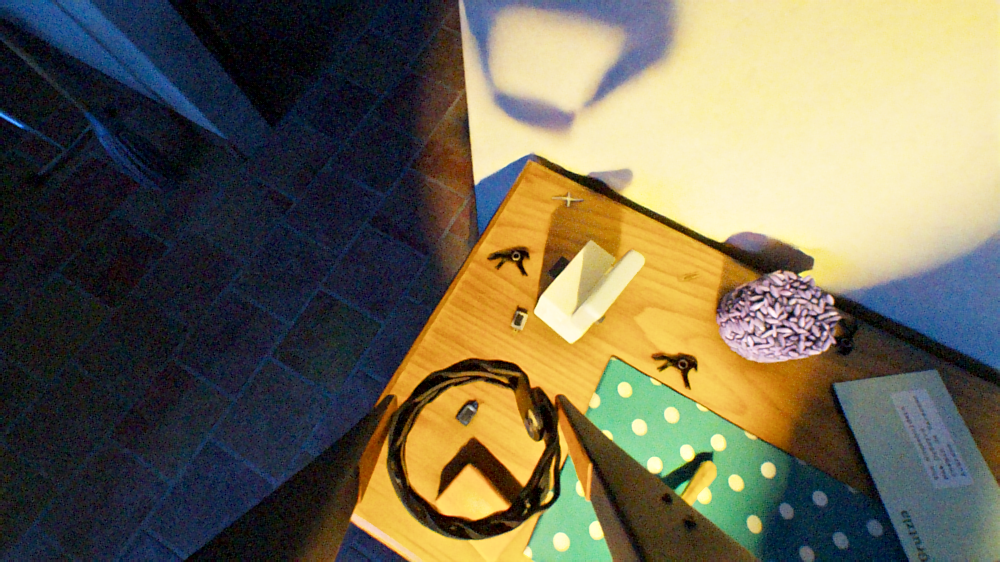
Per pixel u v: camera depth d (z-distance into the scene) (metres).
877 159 0.267
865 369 0.375
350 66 1.444
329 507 0.097
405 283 1.192
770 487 0.341
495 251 0.407
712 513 0.335
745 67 0.259
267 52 1.460
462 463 0.346
